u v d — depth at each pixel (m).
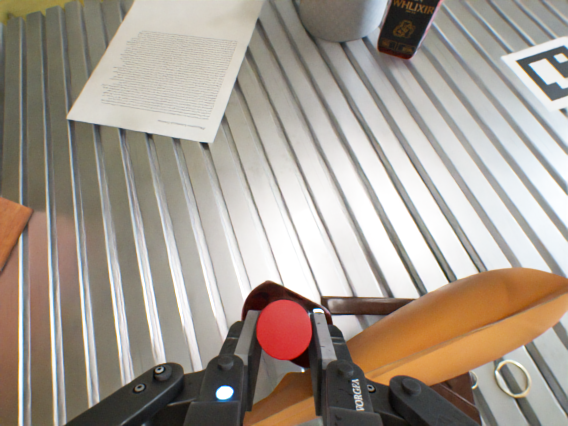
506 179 0.293
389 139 0.319
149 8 0.429
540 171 0.294
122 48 0.401
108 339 0.263
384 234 0.281
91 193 0.320
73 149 0.350
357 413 0.063
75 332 0.267
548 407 0.223
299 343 0.092
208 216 0.300
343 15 0.344
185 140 0.338
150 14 0.424
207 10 0.418
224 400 0.072
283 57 0.375
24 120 0.373
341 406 0.071
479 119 0.325
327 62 0.378
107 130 0.351
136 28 0.415
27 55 0.410
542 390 0.227
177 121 0.348
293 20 0.399
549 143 0.304
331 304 0.252
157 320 0.277
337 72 0.360
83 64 0.396
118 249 0.294
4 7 0.610
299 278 0.271
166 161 0.329
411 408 0.071
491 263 0.264
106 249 0.295
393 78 0.352
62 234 0.304
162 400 0.075
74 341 0.264
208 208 0.304
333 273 0.271
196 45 0.393
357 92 0.346
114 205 0.313
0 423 0.244
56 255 0.306
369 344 0.141
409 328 0.133
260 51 0.382
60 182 0.328
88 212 0.312
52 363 0.259
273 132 0.333
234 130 0.338
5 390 0.253
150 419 0.077
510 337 0.121
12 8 0.616
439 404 0.073
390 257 0.272
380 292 0.262
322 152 0.322
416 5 0.298
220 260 0.283
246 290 0.282
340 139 0.338
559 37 0.356
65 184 0.327
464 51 0.358
